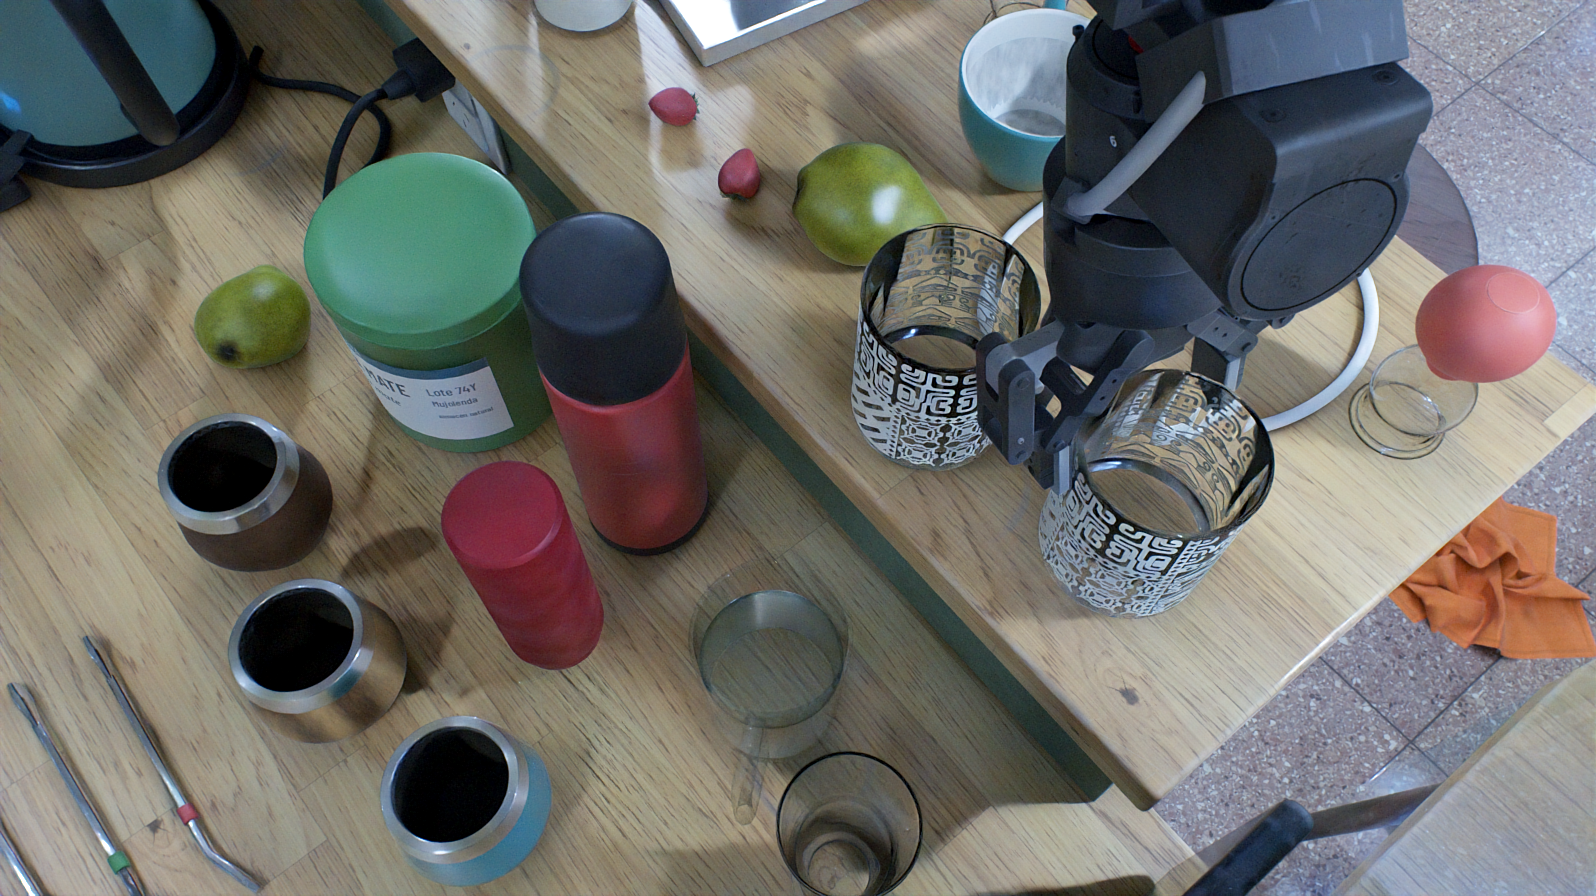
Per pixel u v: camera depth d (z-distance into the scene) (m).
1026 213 0.743
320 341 0.881
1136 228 0.452
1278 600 0.643
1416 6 2.243
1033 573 0.648
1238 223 0.370
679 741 0.759
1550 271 1.999
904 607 0.797
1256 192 0.361
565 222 0.604
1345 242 0.386
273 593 0.705
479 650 0.783
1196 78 0.355
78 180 0.927
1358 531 0.660
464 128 0.944
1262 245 0.372
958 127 0.778
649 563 0.809
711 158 0.766
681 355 0.642
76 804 0.743
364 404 0.859
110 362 0.872
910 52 0.804
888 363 0.596
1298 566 0.651
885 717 0.766
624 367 0.609
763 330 0.712
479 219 0.746
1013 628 0.635
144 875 0.726
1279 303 0.397
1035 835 0.737
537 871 0.726
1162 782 0.602
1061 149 0.481
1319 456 0.679
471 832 0.728
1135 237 0.450
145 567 0.807
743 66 0.798
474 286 0.725
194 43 0.923
